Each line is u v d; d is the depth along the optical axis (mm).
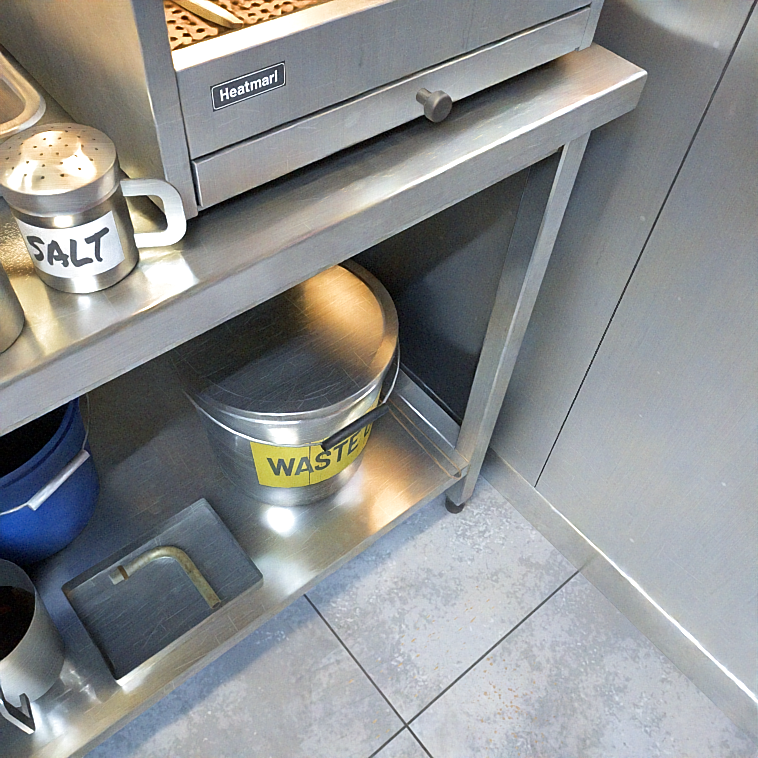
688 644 1201
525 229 871
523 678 1235
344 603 1297
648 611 1245
